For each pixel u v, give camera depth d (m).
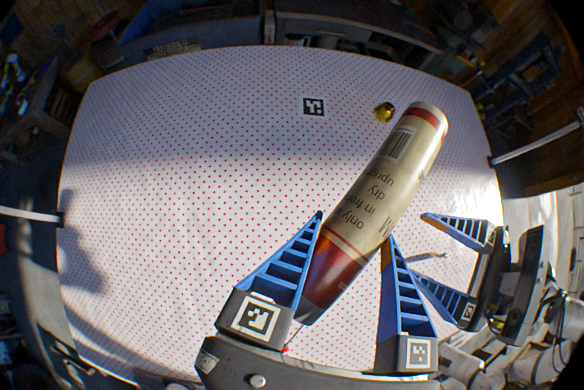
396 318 0.089
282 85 0.565
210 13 0.819
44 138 1.041
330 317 0.460
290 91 0.563
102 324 0.390
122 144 0.497
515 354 1.155
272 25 0.669
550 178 1.116
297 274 0.112
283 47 0.598
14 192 1.105
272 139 0.530
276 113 0.545
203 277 0.456
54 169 1.264
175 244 0.464
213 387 0.051
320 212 0.159
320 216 0.155
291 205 0.503
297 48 0.602
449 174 0.563
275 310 0.088
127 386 0.955
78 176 0.466
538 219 1.696
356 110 0.569
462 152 0.589
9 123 0.460
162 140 0.509
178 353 0.407
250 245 0.479
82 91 0.881
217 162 0.509
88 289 0.406
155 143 0.506
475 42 0.662
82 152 0.481
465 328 0.123
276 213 0.497
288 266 0.112
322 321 0.456
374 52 1.102
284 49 0.597
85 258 0.424
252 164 0.514
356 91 0.583
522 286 0.082
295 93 0.562
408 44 1.246
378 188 0.145
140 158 0.495
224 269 0.464
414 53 1.091
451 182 0.558
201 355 0.062
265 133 0.532
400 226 0.515
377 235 0.140
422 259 0.503
